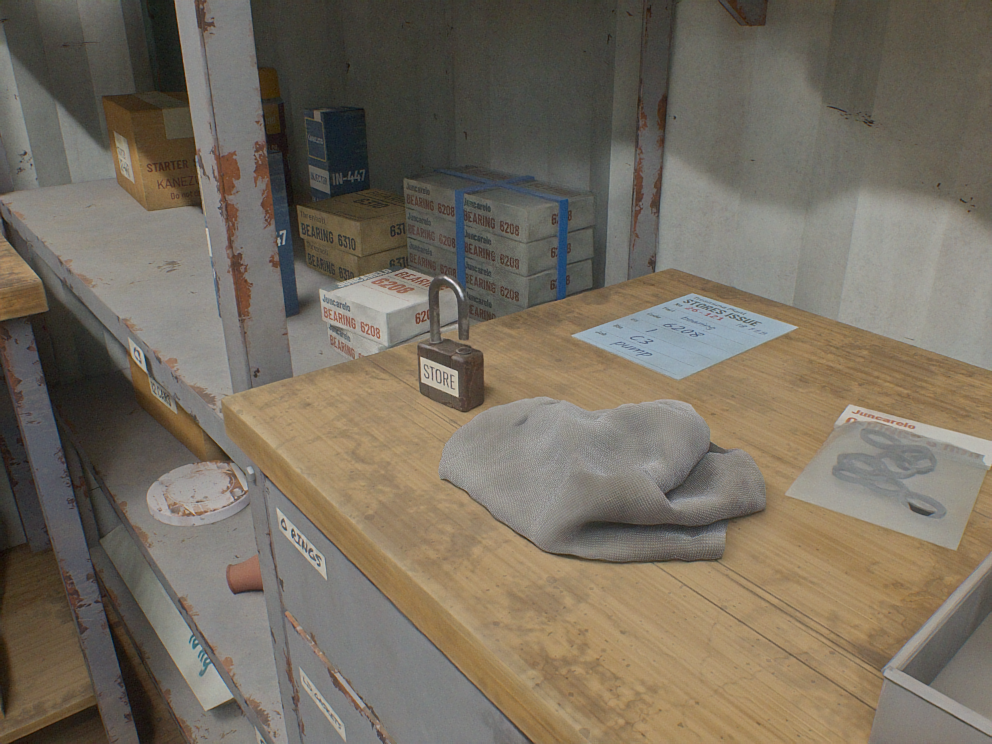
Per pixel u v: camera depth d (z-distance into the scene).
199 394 0.726
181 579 1.076
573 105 0.919
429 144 1.159
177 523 1.179
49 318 1.589
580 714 0.319
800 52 0.693
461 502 0.449
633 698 0.326
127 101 1.352
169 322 0.879
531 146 0.977
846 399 0.556
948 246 0.608
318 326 0.866
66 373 1.641
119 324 0.902
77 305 1.625
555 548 0.403
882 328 0.664
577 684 0.333
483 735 0.409
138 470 1.316
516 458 0.456
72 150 1.553
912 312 0.640
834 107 0.672
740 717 0.317
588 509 0.393
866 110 0.631
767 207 0.758
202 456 1.327
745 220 0.781
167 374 0.791
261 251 0.571
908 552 0.407
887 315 0.657
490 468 0.455
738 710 0.320
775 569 0.397
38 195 1.413
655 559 0.400
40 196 1.406
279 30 1.352
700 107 0.763
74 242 1.153
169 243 1.145
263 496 0.638
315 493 0.465
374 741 0.541
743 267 0.797
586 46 0.881
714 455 0.450
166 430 1.434
